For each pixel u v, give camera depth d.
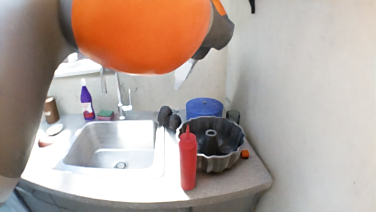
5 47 0.051
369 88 0.138
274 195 0.452
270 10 0.452
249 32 0.626
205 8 0.131
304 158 0.331
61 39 0.124
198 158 0.472
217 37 0.383
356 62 0.168
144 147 0.896
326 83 0.261
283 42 0.413
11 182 0.055
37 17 0.084
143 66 0.122
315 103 0.301
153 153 0.873
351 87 0.187
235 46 0.792
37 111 0.091
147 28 0.100
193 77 0.941
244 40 0.683
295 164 0.366
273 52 0.473
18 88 0.065
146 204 0.417
